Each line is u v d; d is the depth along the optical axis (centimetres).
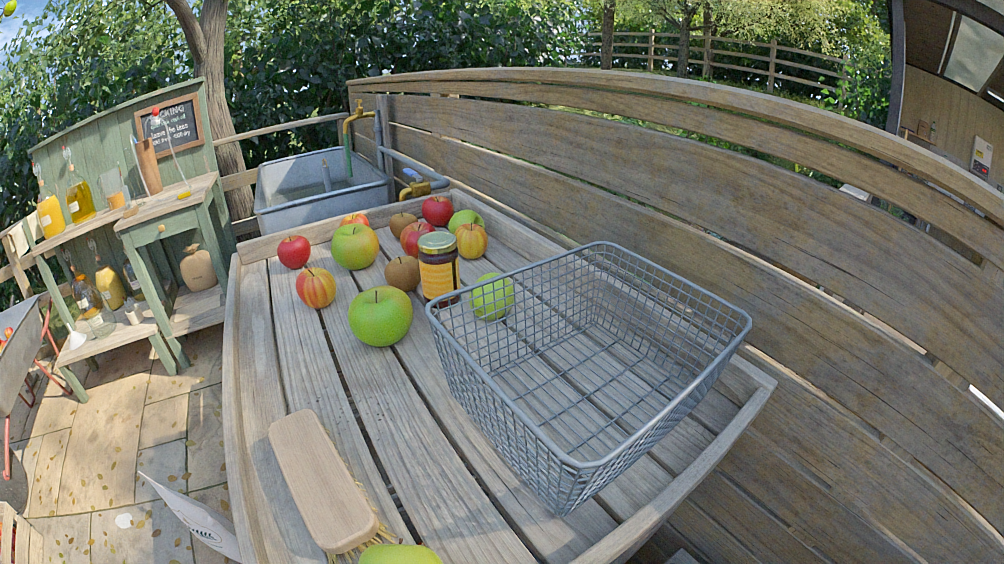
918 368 21.9
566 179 69.3
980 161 135.2
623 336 52.5
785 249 36.8
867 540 24.7
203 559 71.6
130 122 125.8
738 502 48.4
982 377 13.0
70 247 123.1
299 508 25.2
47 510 50.1
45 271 98.0
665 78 43.2
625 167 55.8
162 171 148.9
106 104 227.3
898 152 20.4
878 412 26.8
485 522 29.4
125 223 107.9
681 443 35.7
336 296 62.0
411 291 63.5
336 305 59.6
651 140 50.0
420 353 50.0
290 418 33.8
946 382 18.0
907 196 21.3
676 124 45.4
